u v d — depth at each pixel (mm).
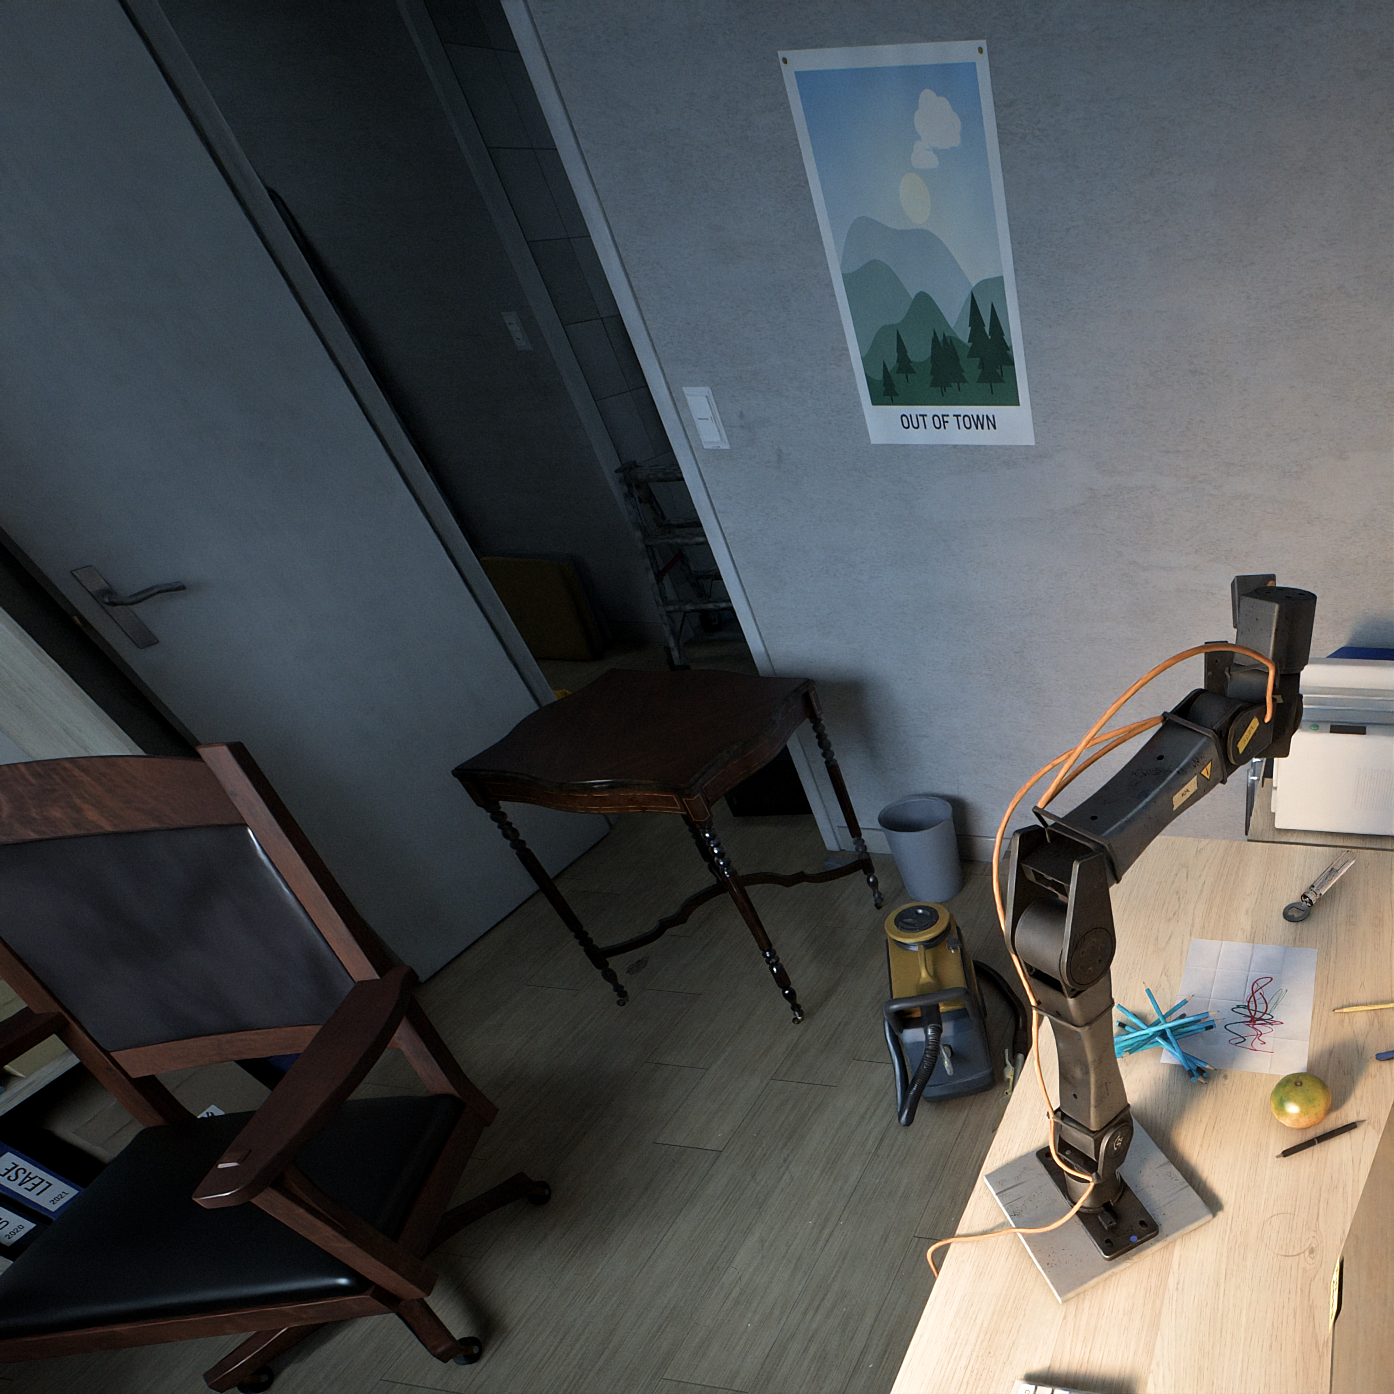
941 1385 877
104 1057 1497
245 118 3108
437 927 2516
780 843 2998
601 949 2285
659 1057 2271
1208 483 1981
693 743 1929
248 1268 1337
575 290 3606
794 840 3010
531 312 3406
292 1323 1389
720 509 2199
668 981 2489
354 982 1486
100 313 1707
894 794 2760
